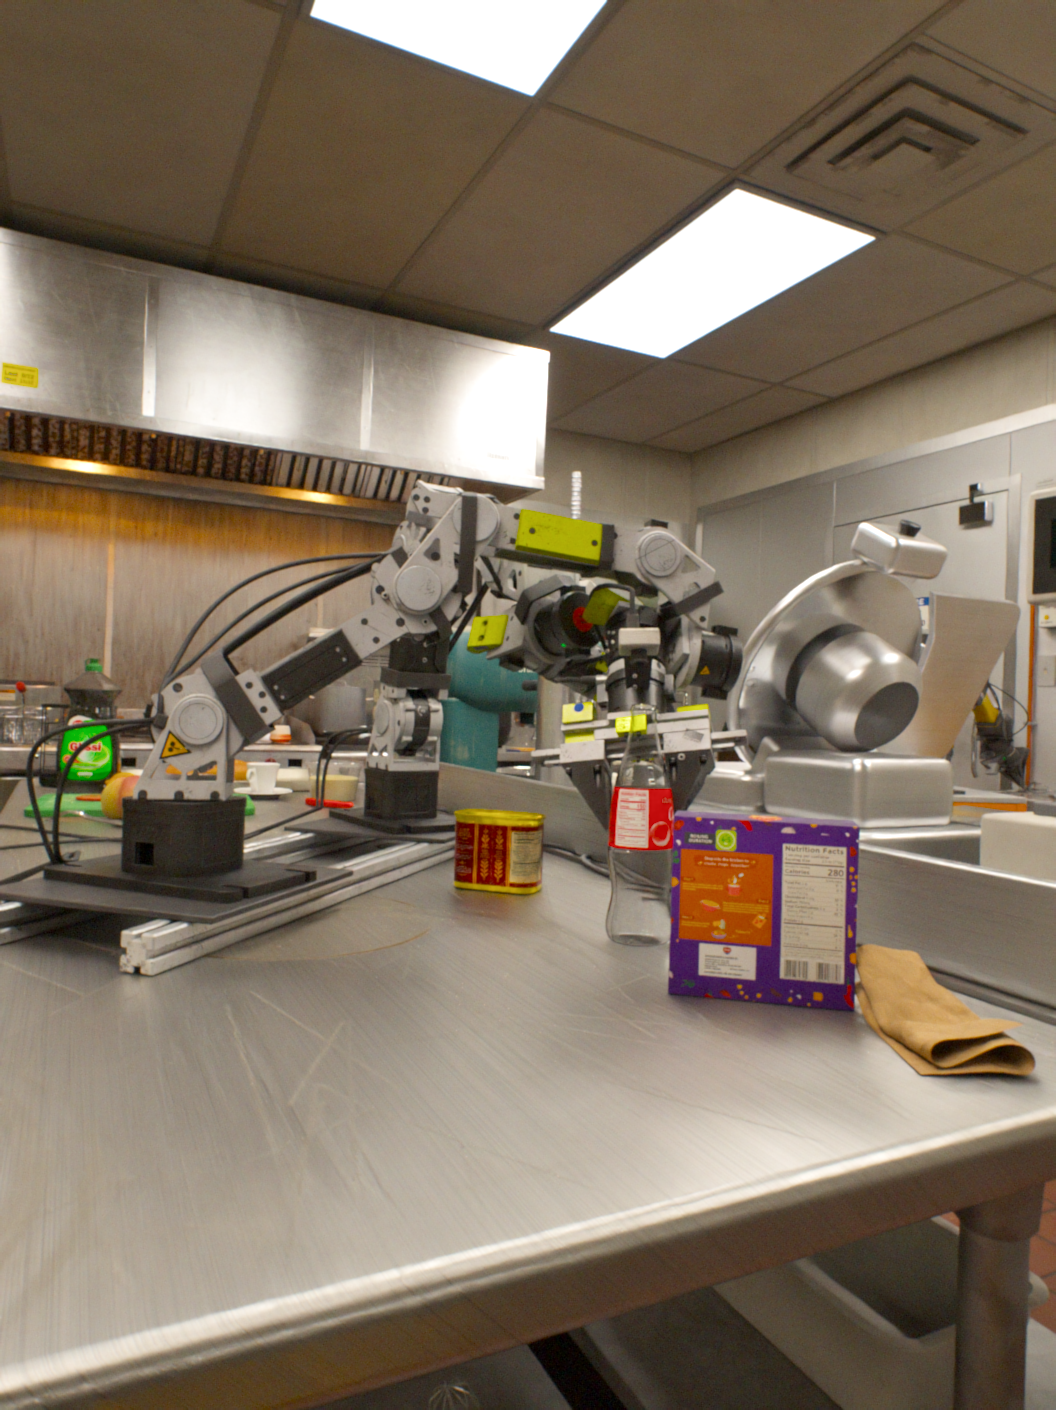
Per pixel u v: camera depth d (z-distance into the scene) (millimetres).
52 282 2922
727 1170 415
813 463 4488
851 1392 1158
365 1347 319
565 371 4122
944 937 748
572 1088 499
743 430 4891
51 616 3914
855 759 1093
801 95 2229
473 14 1981
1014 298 3257
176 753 810
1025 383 3489
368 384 3380
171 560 4126
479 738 2266
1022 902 688
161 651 4110
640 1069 529
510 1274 345
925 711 1378
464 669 2218
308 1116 455
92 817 1416
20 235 2877
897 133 2321
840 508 4318
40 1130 430
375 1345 320
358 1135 437
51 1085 480
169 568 4123
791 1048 570
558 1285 353
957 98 2219
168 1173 396
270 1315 310
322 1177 397
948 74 2125
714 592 912
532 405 3683
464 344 3548
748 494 4908
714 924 665
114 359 3004
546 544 881
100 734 817
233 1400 299
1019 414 3502
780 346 3758
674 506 5339
